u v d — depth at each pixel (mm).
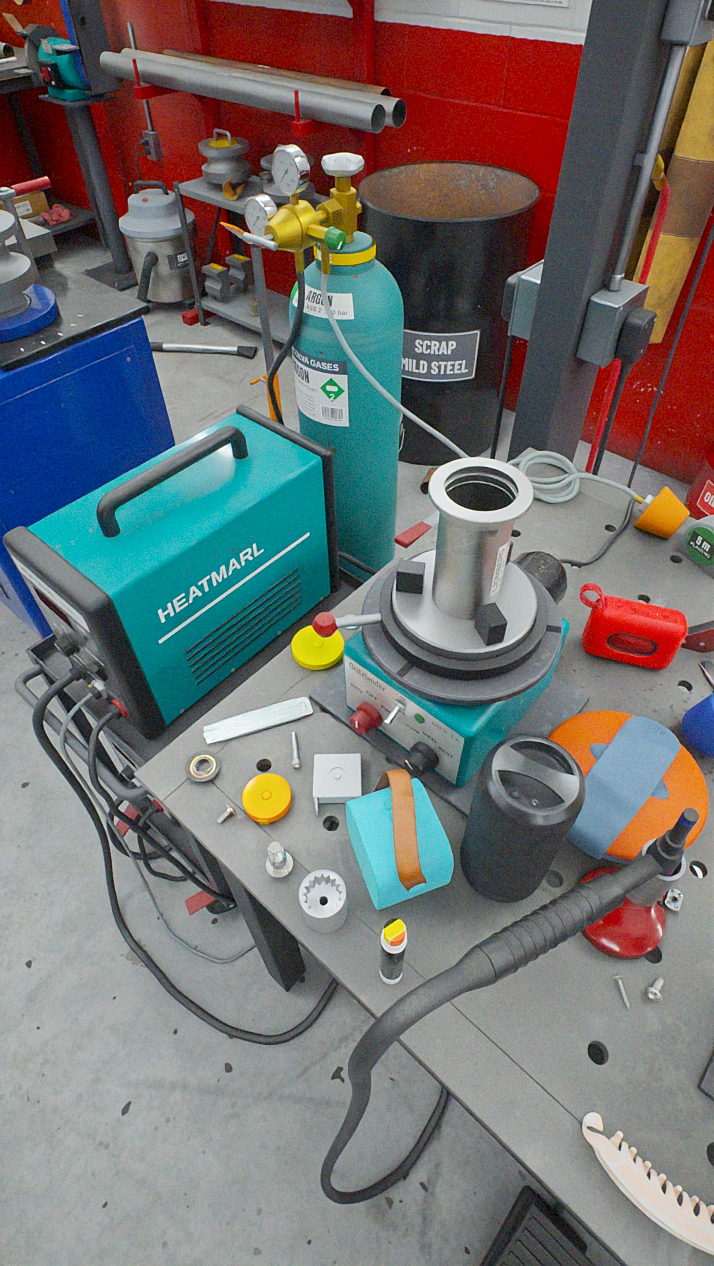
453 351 2188
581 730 686
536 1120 510
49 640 1144
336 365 991
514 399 2738
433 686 601
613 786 624
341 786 680
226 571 952
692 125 1723
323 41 2398
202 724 749
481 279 2031
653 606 751
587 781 633
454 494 574
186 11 2717
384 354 999
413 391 2312
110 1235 1117
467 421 2409
